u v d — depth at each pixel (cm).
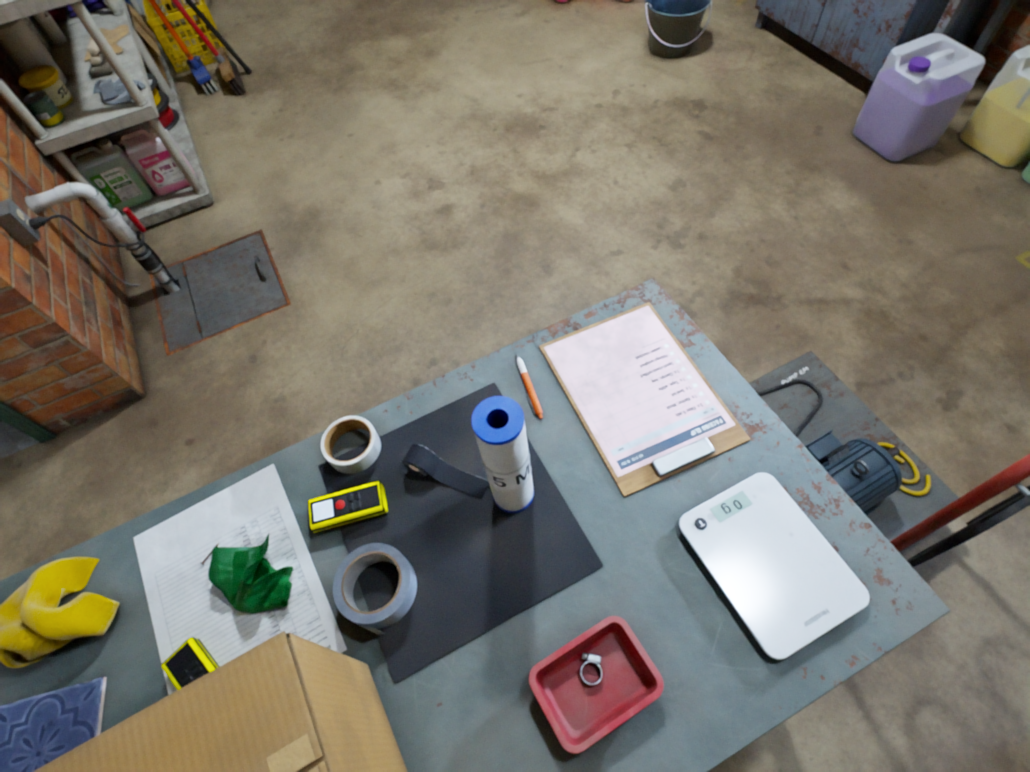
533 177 261.8
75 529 188.0
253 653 56.1
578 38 320.3
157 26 332.8
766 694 74.9
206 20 296.5
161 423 207.1
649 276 225.6
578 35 321.9
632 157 263.7
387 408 102.4
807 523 84.3
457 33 333.2
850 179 245.2
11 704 80.6
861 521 85.6
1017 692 144.6
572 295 223.6
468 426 98.8
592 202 250.1
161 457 199.7
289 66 328.5
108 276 232.0
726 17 319.8
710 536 84.4
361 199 263.0
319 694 57.2
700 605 81.2
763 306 213.7
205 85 324.8
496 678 78.3
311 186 270.7
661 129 272.7
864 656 76.3
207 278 244.1
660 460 91.7
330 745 53.6
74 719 79.0
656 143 267.6
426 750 74.6
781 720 73.3
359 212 258.5
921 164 246.7
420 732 75.7
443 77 310.3
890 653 151.3
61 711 79.6
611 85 294.5
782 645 76.2
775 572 81.0
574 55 311.6
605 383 101.1
